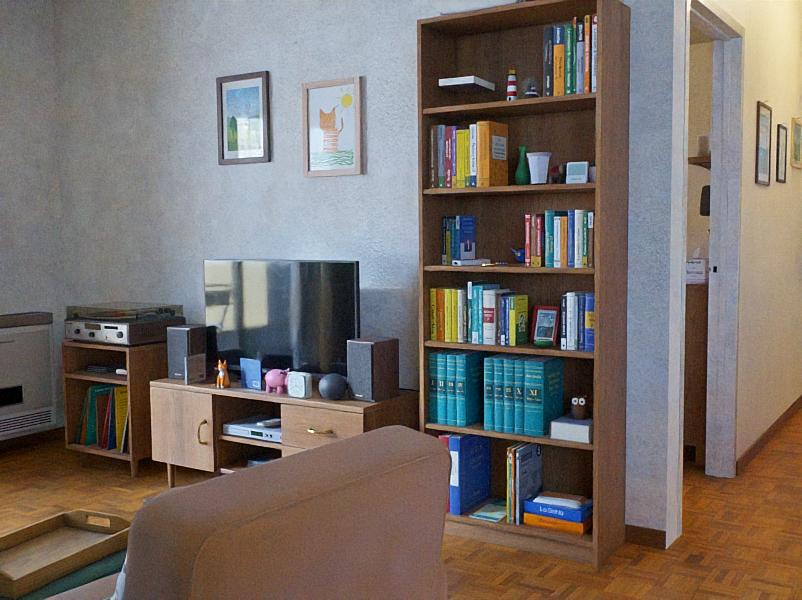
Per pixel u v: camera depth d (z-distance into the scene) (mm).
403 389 3700
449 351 3427
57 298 4957
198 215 4372
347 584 1243
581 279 3268
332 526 1190
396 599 1359
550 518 3160
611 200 3016
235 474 1183
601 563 3058
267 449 4081
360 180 3820
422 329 3343
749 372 4335
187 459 3883
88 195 4821
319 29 3882
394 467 1315
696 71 6895
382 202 3766
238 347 3929
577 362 3300
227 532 1053
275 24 4016
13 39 4675
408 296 3728
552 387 3197
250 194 4174
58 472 4306
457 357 3307
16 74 4697
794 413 5473
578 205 3253
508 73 3369
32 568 2103
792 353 5402
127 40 4562
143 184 4574
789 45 4948
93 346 4212
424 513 1383
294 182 4022
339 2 3813
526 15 3137
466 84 3227
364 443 1364
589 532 3130
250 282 3861
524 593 2822
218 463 3815
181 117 4388
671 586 2866
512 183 3393
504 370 3203
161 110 4462
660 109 3095
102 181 4749
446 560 3111
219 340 3990
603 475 3044
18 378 4580
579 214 3025
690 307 4275
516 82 3353
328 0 3844
